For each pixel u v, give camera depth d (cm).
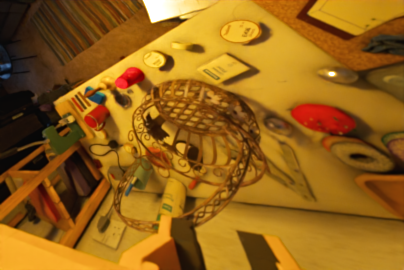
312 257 32.3
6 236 6.3
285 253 5.6
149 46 52.4
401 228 30.2
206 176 50.8
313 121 31.6
